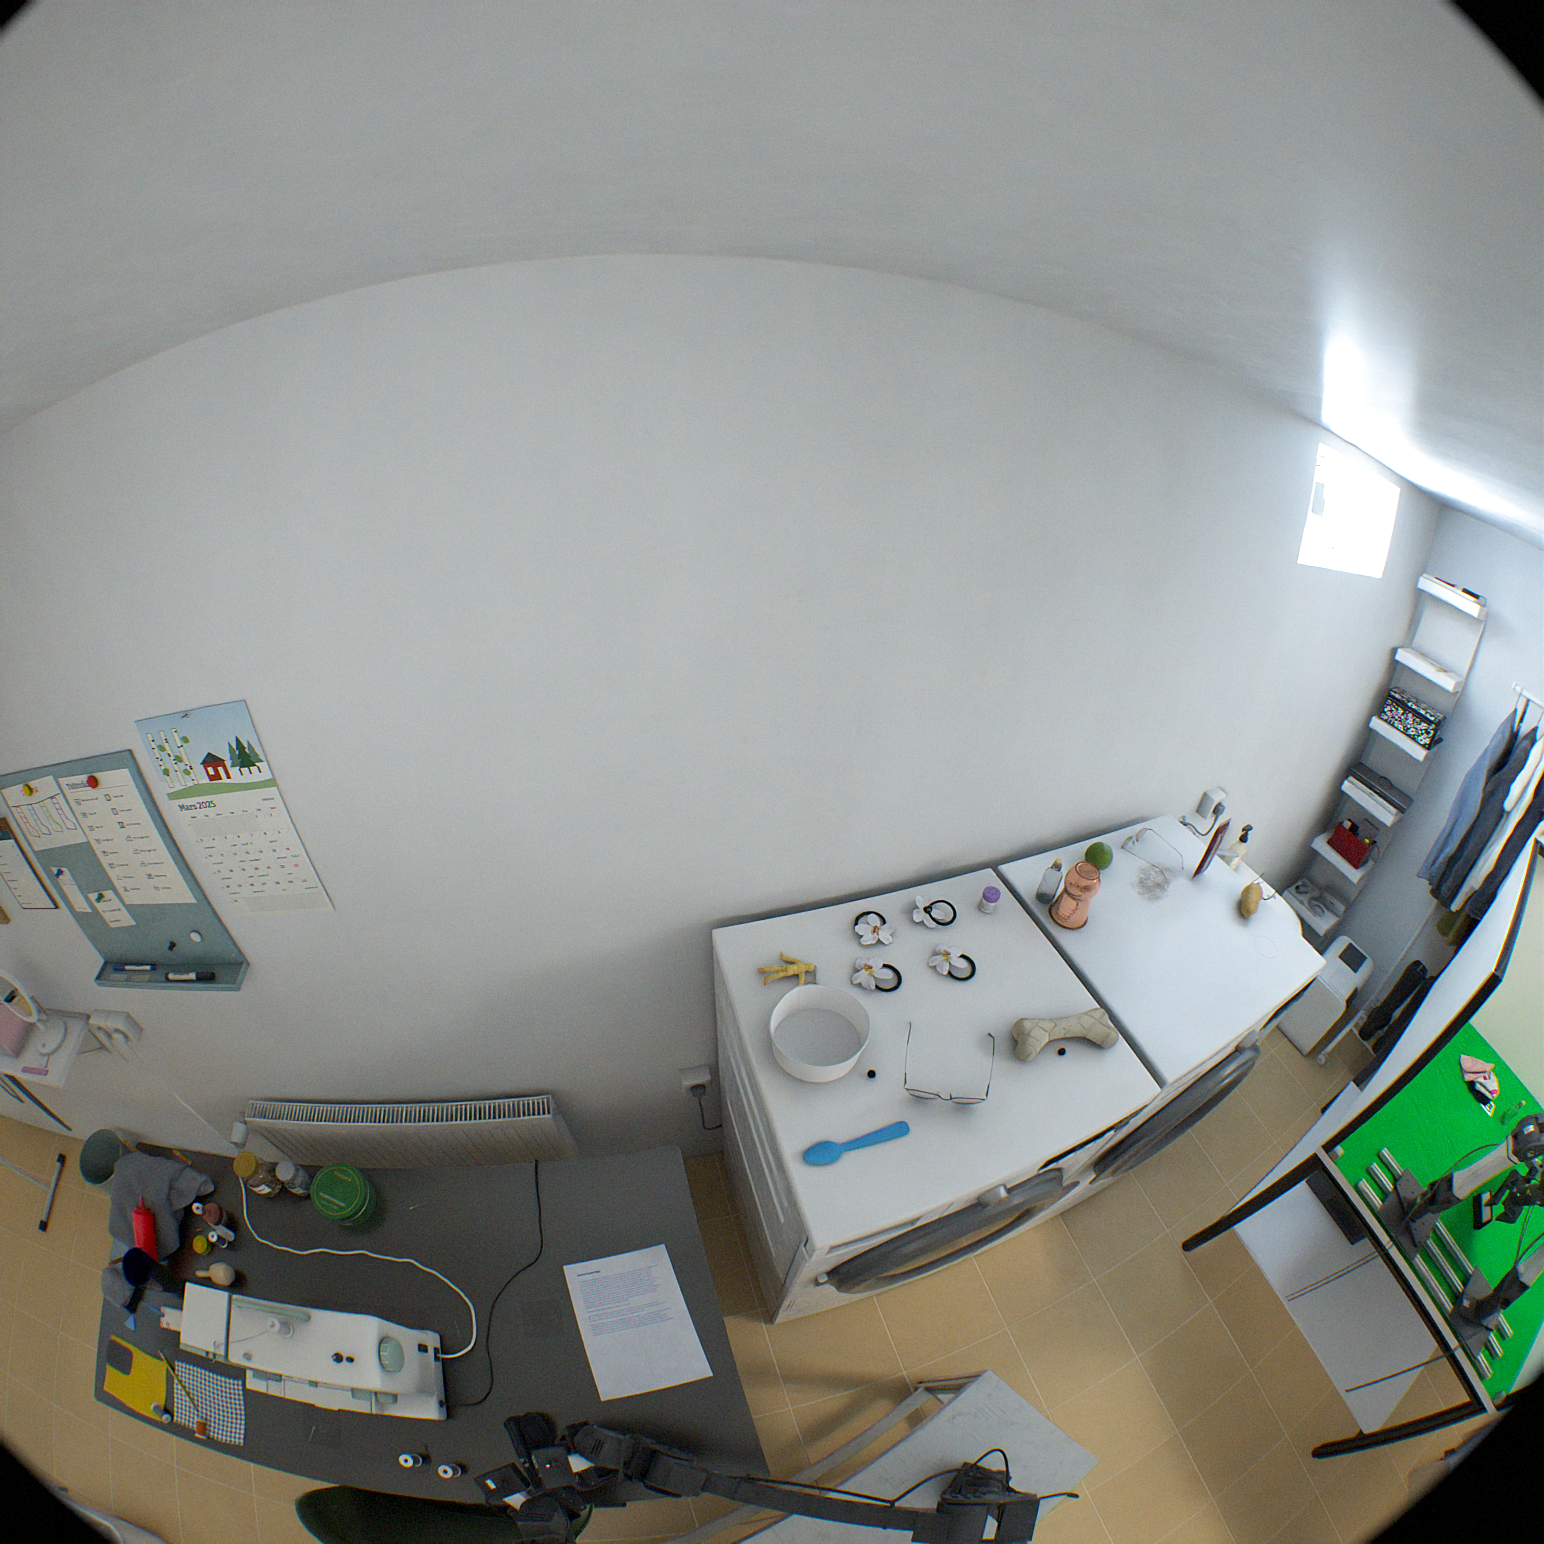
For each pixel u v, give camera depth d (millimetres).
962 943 1027
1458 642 1260
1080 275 495
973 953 1005
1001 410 776
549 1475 368
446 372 590
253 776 752
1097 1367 906
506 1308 764
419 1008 1078
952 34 139
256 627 661
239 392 510
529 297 571
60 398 382
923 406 751
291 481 591
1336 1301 646
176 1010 931
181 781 714
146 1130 1141
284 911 880
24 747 577
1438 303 165
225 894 830
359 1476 357
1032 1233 1362
